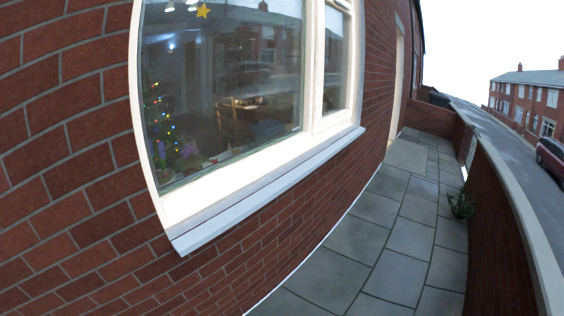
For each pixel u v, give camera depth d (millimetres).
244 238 792
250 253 853
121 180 362
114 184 346
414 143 3674
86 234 272
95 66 239
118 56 280
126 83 320
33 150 135
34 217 129
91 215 290
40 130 148
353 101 1519
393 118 3648
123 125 343
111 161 332
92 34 200
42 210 155
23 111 96
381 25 1585
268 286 1104
